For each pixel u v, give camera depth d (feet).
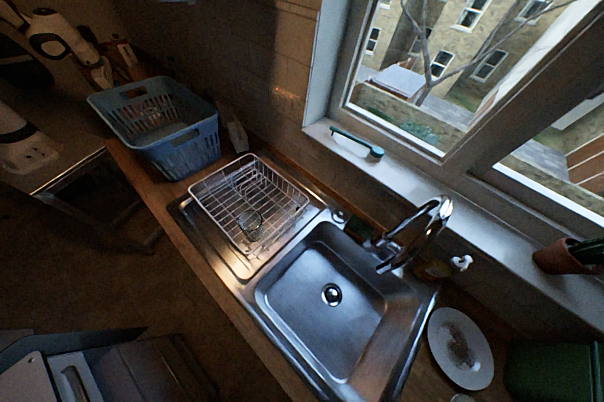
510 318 1.720
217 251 1.900
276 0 1.483
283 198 2.292
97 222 3.088
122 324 3.736
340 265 2.493
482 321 1.740
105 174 5.571
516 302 1.582
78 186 5.085
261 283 1.862
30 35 2.051
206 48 2.577
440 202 1.047
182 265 4.532
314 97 1.982
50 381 1.307
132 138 2.715
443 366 1.478
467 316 1.711
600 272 1.186
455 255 1.754
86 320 3.703
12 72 3.624
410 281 1.895
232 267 1.828
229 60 2.385
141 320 3.812
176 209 2.104
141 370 2.159
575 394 1.108
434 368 1.499
